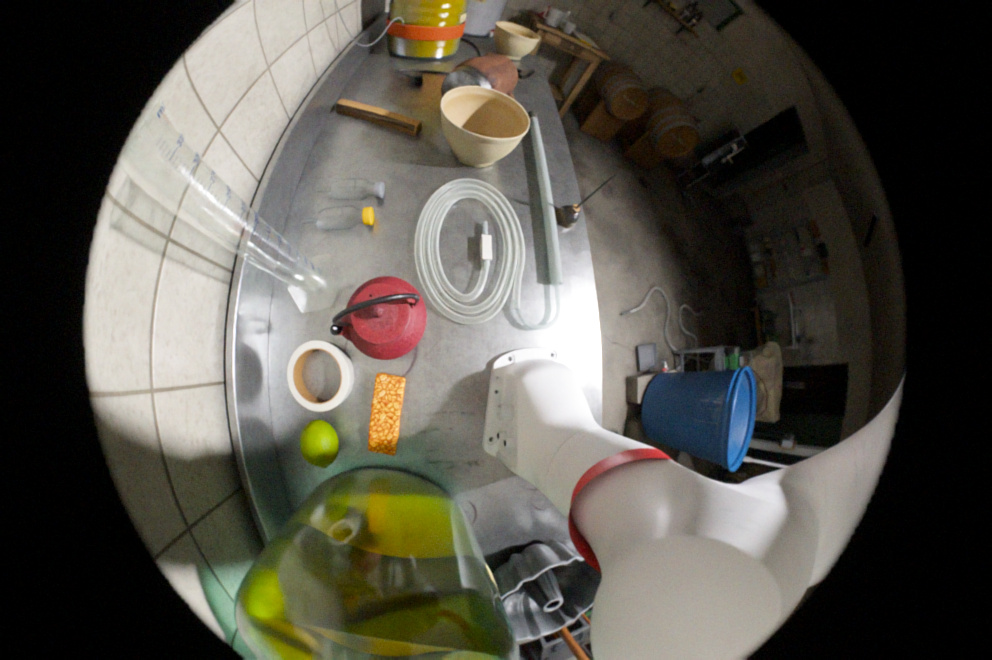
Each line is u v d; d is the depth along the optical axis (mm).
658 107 1333
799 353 2137
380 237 325
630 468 139
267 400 238
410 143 357
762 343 2621
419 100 373
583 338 416
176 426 82
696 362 1867
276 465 226
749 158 3216
